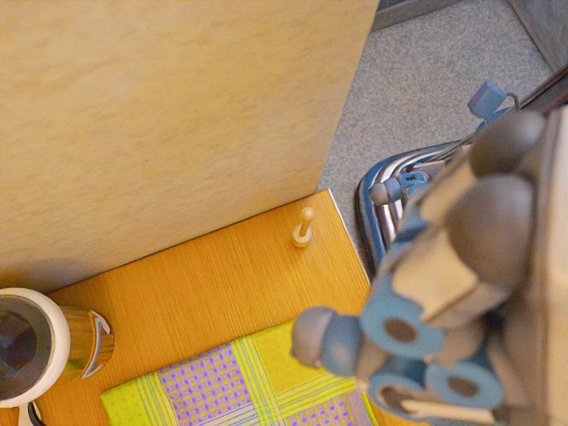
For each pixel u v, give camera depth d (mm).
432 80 1550
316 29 242
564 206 107
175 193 389
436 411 180
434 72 1556
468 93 1541
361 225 1394
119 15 183
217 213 490
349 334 194
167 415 498
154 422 494
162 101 251
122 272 538
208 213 478
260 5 208
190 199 417
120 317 528
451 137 1509
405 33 1585
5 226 326
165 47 211
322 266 540
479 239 114
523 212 111
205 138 313
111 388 512
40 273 457
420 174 475
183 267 540
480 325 144
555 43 1490
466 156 149
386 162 1347
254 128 327
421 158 1261
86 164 285
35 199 304
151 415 495
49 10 168
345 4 231
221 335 524
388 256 155
